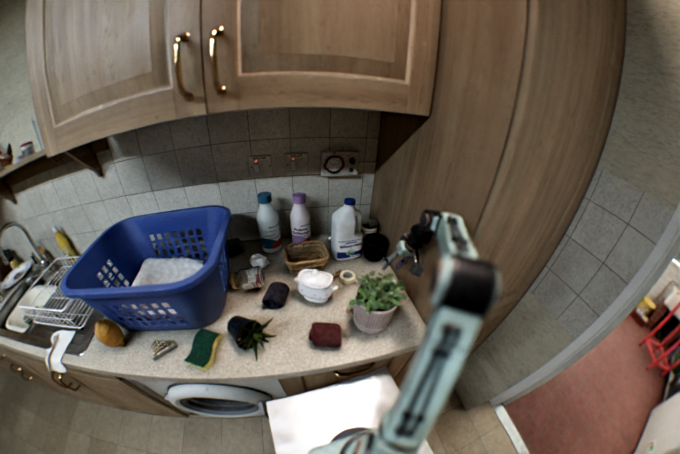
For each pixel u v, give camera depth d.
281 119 0.683
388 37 0.351
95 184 0.593
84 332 0.421
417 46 0.368
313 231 0.981
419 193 0.577
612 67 0.190
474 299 0.174
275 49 0.331
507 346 0.758
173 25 0.245
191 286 0.395
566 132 0.278
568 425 0.656
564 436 0.608
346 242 0.782
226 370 0.445
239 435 0.852
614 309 0.396
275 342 0.529
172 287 0.369
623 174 0.291
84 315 0.450
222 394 0.576
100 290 0.326
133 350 0.429
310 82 0.384
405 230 0.678
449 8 0.296
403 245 0.511
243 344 0.481
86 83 0.234
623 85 0.209
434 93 0.438
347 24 0.325
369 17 0.321
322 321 0.596
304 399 0.508
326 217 0.953
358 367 0.619
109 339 0.377
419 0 0.302
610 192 0.342
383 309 0.501
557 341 0.519
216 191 0.772
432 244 0.541
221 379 0.431
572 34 0.158
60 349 0.330
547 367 0.655
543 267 0.598
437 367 0.181
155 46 0.259
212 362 0.454
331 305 0.648
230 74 0.338
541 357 0.575
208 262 0.442
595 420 0.579
